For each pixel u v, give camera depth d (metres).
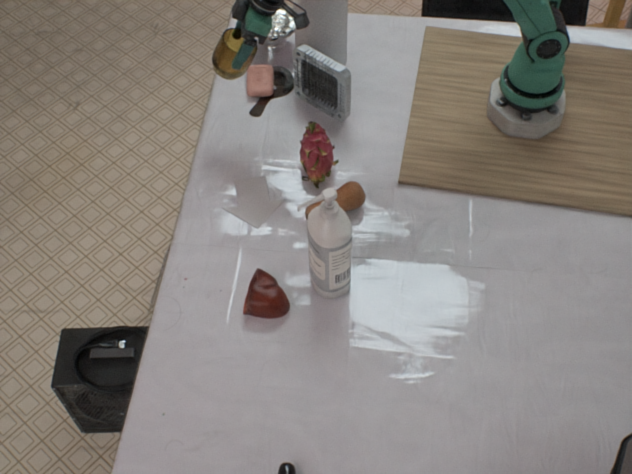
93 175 2.737
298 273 1.609
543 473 1.368
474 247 1.639
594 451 1.389
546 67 1.676
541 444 1.398
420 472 1.372
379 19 2.048
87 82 2.998
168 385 1.473
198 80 2.996
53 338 2.378
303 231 1.668
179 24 3.179
